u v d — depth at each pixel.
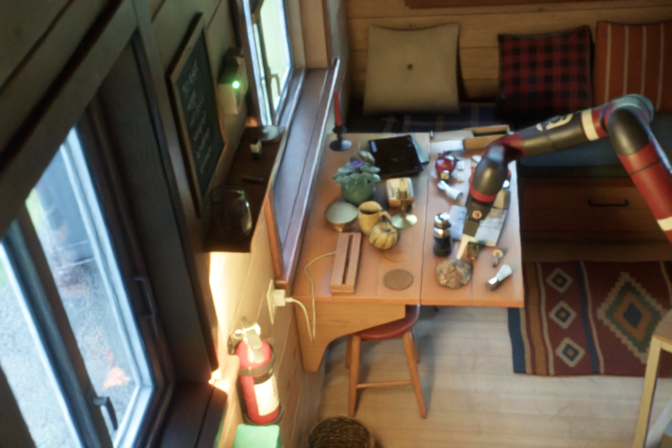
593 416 3.369
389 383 3.338
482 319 3.804
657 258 4.008
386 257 3.010
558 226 4.037
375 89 4.194
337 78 3.924
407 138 3.522
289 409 2.918
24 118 1.160
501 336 3.719
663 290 3.844
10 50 1.128
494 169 2.620
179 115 1.730
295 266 2.992
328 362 3.688
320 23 3.534
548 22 4.110
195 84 1.848
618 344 3.628
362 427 3.112
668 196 2.411
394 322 3.197
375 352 3.709
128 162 1.675
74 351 1.542
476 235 3.035
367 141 3.572
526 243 4.162
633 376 3.501
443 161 3.298
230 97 2.046
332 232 3.140
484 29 4.166
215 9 2.034
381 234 2.983
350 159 3.361
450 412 3.435
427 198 3.245
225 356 2.059
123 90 1.579
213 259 2.018
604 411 3.383
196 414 1.963
